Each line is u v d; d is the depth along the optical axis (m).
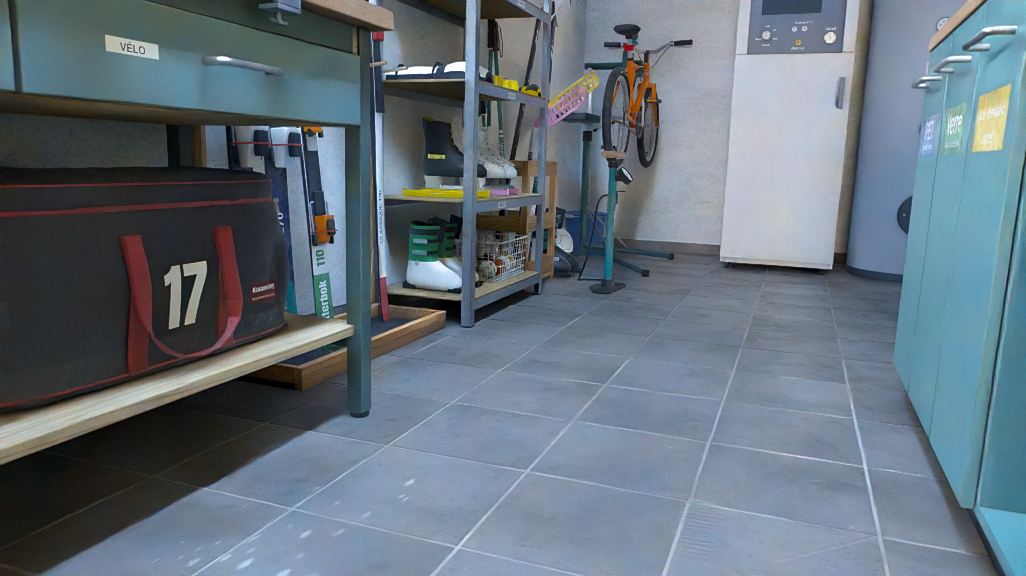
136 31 1.000
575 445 1.531
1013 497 1.054
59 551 1.072
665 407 1.788
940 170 1.499
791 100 3.982
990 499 1.065
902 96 3.810
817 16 3.893
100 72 0.955
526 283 3.072
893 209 3.894
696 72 4.763
